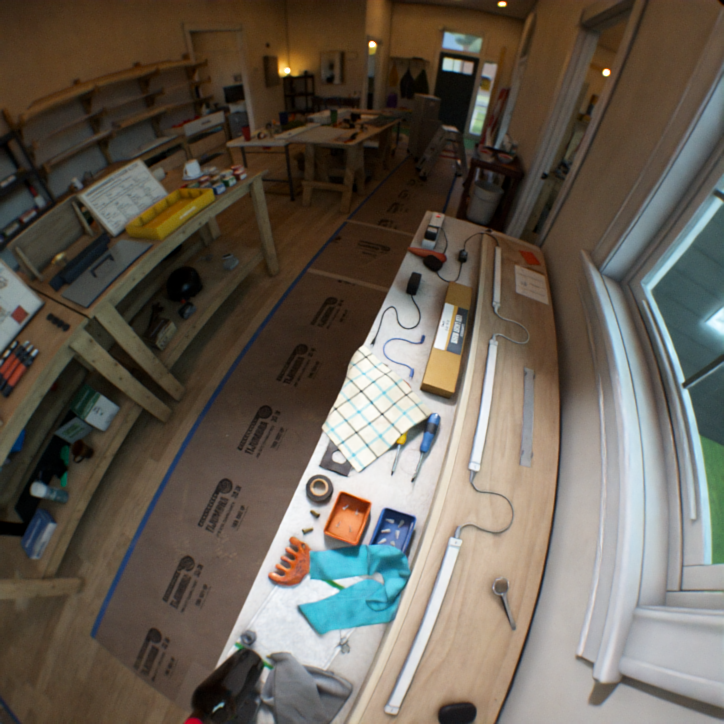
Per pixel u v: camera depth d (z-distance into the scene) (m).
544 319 0.862
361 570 0.511
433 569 0.484
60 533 0.832
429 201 2.989
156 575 1.025
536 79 1.697
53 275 0.961
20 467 0.982
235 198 1.433
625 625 0.220
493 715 0.295
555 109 1.185
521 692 0.321
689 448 0.314
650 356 0.476
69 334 0.750
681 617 0.154
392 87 4.926
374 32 3.301
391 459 0.649
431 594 0.452
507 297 0.907
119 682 0.661
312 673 0.378
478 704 0.314
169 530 1.161
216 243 1.966
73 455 0.959
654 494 0.327
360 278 2.151
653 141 0.389
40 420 1.124
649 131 0.396
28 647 0.594
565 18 0.871
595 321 0.640
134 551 1.071
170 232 1.065
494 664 0.362
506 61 3.548
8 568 0.815
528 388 0.713
